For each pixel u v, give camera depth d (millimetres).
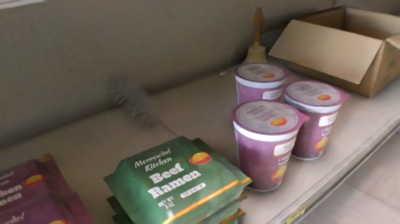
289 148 384
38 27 496
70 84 574
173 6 654
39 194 336
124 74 643
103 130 564
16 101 518
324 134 449
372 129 551
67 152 505
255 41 789
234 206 334
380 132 541
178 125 576
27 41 493
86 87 598
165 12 647
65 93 574
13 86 505
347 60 616
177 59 718
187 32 706
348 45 631
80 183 439
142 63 661
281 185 431
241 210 375
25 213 268
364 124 567
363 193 611
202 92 696
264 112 402
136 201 304
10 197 328
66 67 556
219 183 313
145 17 622
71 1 515
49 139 540
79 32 546
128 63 639
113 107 641
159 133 553
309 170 457
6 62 483
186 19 689
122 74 640
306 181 436
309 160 478
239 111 405
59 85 560
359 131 546
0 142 524
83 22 544
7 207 316
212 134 548
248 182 338
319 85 473
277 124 376
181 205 286
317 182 434
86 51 569
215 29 756
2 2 154
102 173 459
